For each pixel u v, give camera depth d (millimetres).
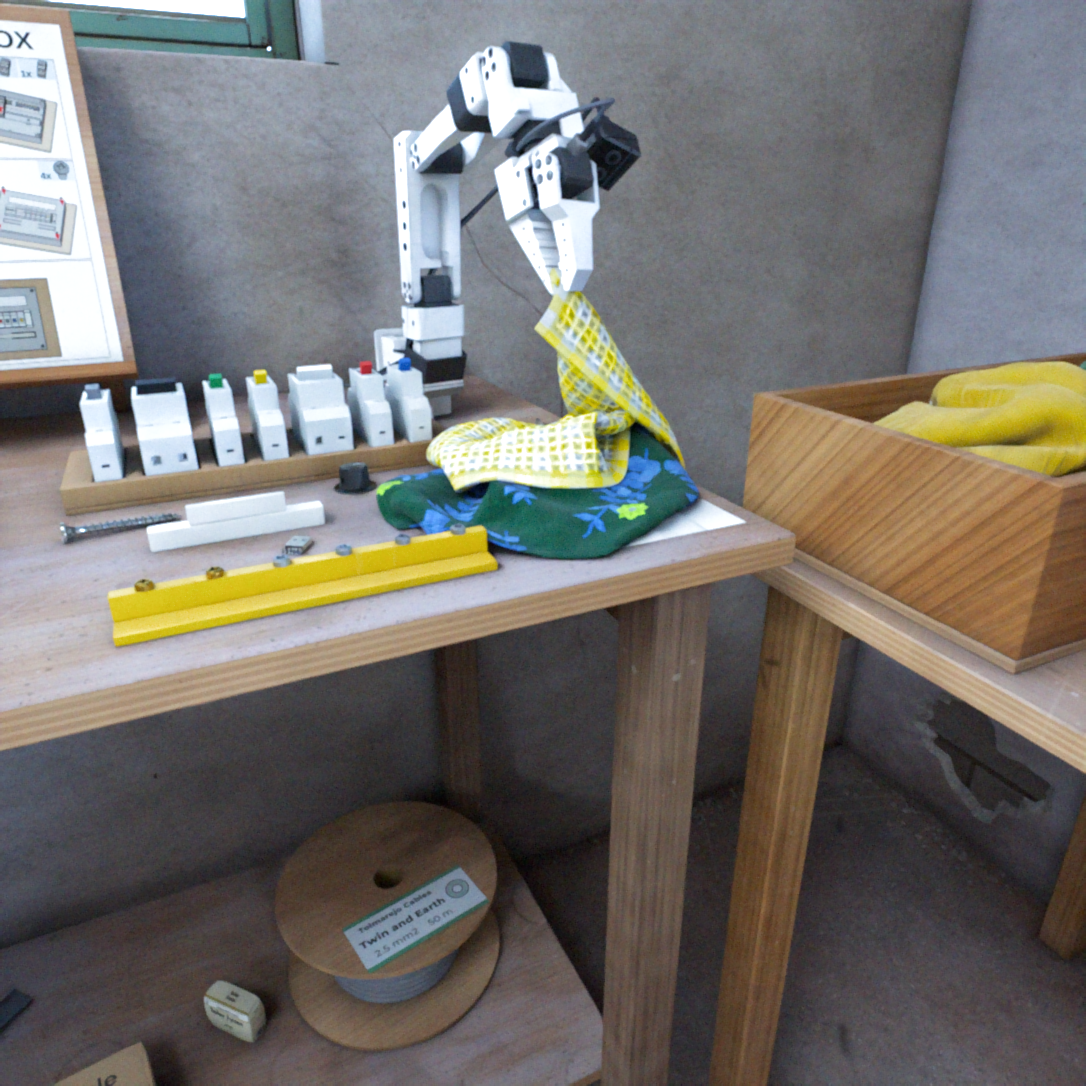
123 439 733
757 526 526
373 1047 862
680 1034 1086
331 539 510
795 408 592
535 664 1232
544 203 543
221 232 838
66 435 747
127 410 833
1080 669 472
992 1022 1099
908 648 510
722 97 1031
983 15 1135
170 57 767
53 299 684
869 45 1099
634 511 519
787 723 691
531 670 1232
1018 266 1151
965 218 1212
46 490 601
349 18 820
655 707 565
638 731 584
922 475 500
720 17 991
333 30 818
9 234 672
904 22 1110
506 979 944
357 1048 866
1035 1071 1037
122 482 559
